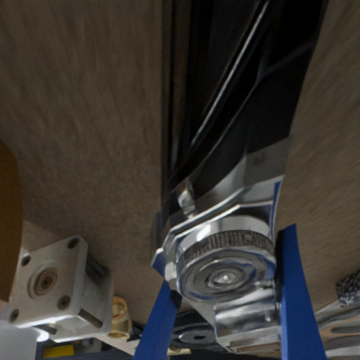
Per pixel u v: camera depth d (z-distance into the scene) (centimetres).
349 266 19.4
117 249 16.5
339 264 18.8
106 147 10.1
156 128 9.7
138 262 18.2
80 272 14.0
